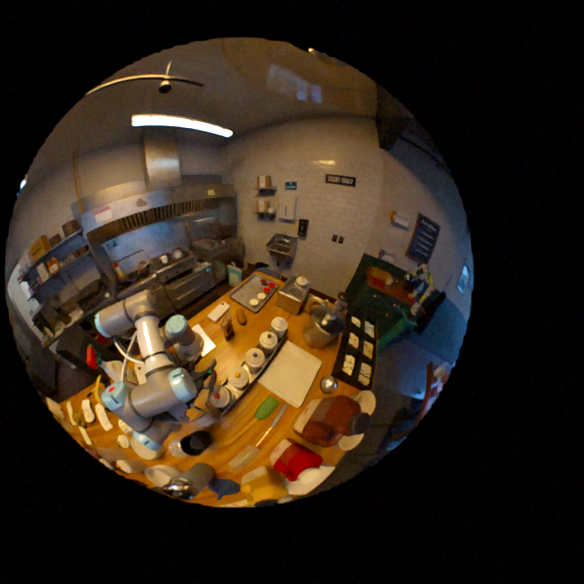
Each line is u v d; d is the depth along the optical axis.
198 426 0.230
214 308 0.738
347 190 1.013
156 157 1.047
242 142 1.544
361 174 0.780
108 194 1.002
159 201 1.234
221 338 0.566
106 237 1.127
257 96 0.512
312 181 1.267
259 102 0.612
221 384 0.354
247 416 0.271
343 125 0.531
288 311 0.677
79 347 0.441
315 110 0.551
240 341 0.548
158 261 1.719
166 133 0.927
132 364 0.400
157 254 1.891
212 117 0.885
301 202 1.536
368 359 0.301
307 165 1.184
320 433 0.122
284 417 0.250
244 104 0.662
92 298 0.871
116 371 0.257
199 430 0.201
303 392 0.310
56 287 0.628
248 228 2.522
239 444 0.177
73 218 0.695
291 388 0.332
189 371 0.265
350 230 1.220
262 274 1.017
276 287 0.865
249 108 0.738
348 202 1.078
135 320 0.198
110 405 0.061
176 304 1.805
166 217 1.740
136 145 0.919
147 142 0.842
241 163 1.817
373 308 1.016
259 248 2.573
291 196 1.507
